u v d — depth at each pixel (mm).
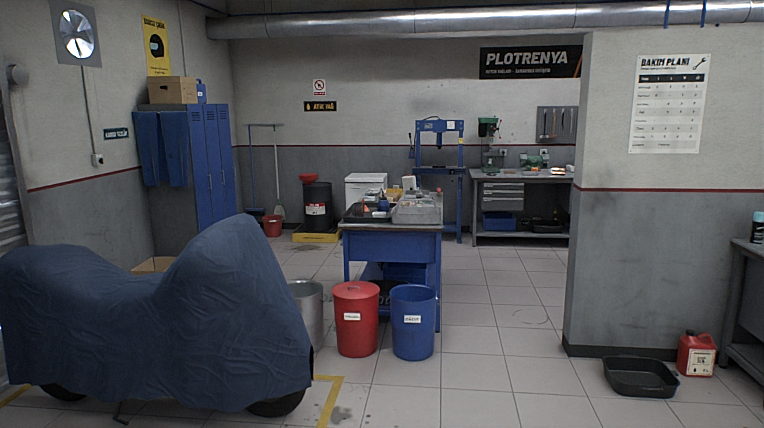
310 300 3403
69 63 3724
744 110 2933
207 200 4913
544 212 6489
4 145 3134
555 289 4633
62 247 2803
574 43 5992
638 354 3347
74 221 3801
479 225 6382
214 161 5053
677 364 3225
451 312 4160
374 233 3687
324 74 6446
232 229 2536
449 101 6326
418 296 3599
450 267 5287
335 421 2758
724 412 2789
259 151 6787
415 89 6345
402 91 6371
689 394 2963
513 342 3629
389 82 6366
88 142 3940
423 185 6609
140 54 4601
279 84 6548
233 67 6574
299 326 2657
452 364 3338
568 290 3431
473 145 6411
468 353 3481
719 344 3263
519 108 6238
